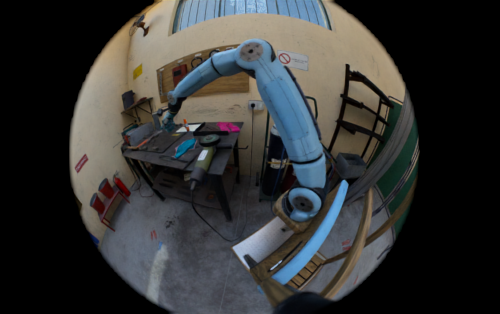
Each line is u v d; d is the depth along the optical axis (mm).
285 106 198
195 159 540
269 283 81
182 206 1096
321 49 497
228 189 1004
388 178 465
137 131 922
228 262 615
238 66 206
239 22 468
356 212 767
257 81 210
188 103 1046
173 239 720
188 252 641
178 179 1085
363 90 554
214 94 969
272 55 166
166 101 1016
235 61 203
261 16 394
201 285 354
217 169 477
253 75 232
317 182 224
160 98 991
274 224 807
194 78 269
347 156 990
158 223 827
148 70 746
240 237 843
